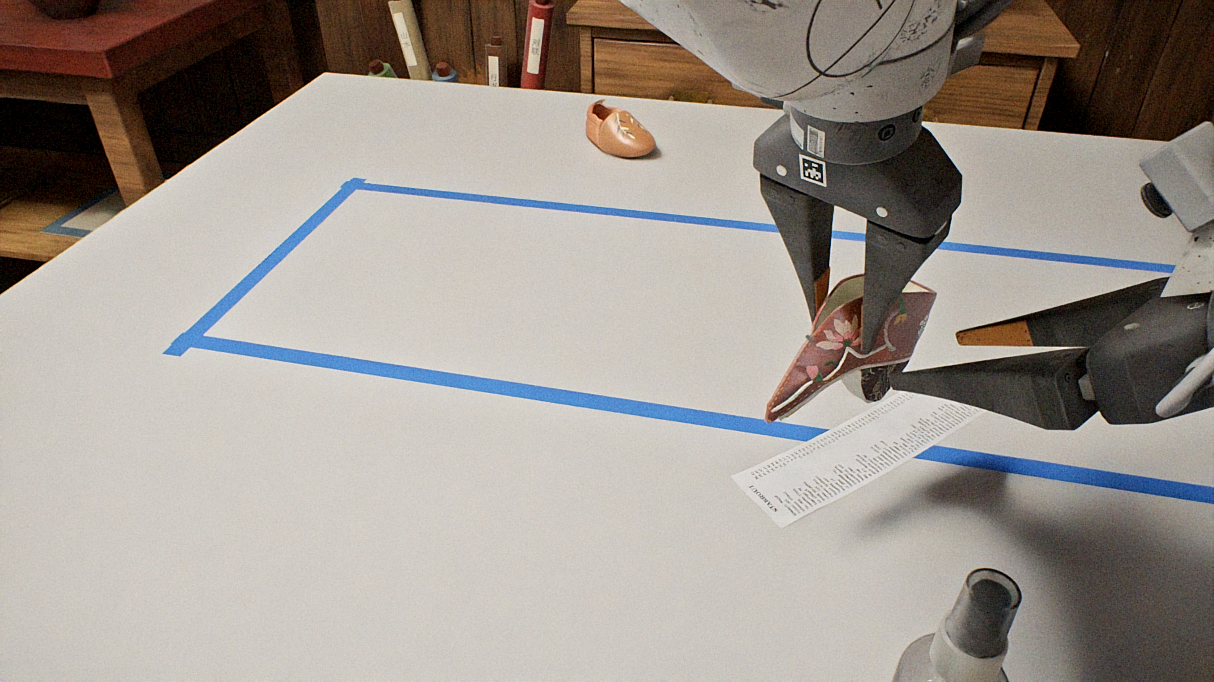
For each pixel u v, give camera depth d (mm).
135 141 1571
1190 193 335
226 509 619
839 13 235
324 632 537
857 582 571
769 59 240
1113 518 618
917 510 623
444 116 1236
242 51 2157
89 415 702
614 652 526
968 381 416
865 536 603
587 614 549
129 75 1562
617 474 651
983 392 408
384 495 632
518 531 604
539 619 545
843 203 418
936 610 553
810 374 517
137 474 647
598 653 526
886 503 629
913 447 676
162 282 868
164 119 2326
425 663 519
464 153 1131
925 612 552
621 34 1490
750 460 664
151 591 561
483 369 755
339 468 654
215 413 705
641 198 1028
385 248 927
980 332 493
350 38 2078
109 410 707
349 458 663
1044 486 644
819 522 613
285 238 943
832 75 254
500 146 1151
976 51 428
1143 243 947
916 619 547
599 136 1126
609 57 1518
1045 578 574
